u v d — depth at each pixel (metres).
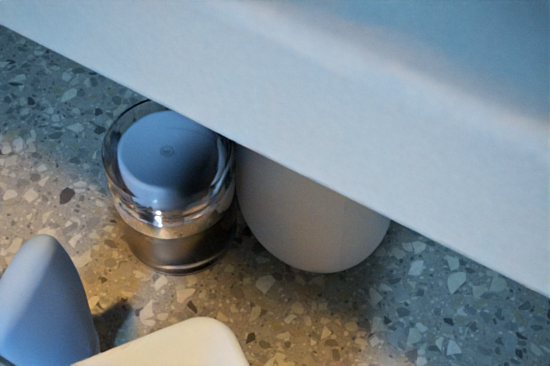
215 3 0.180
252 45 0.181
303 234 0.422
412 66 0.167
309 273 0.463
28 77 0.537
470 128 0.164
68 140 0.512
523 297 0.450
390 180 0.191
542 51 0.167
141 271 0.468
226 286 0.461
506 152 0.163
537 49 0.167
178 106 0.219
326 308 0.452
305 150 0.201
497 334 0.441
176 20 0.190
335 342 0.443
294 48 0.175
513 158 0.163
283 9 0.176
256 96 0.195
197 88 0.207
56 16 0.218
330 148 0.195
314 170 0.206
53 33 0.226
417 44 0.169
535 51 0.167
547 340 0.438
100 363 0.249
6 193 0.496
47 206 0.491
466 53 0.168
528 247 0.182
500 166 0.167
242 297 0.458
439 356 0.437
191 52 0.196
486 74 0.165
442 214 0.190
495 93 0.163
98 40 0.216
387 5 0.175
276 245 0.442
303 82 0.181
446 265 0.461
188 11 0.185
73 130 0.516
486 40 0.169
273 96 0.192
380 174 0.192
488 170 0.170
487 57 0.167
